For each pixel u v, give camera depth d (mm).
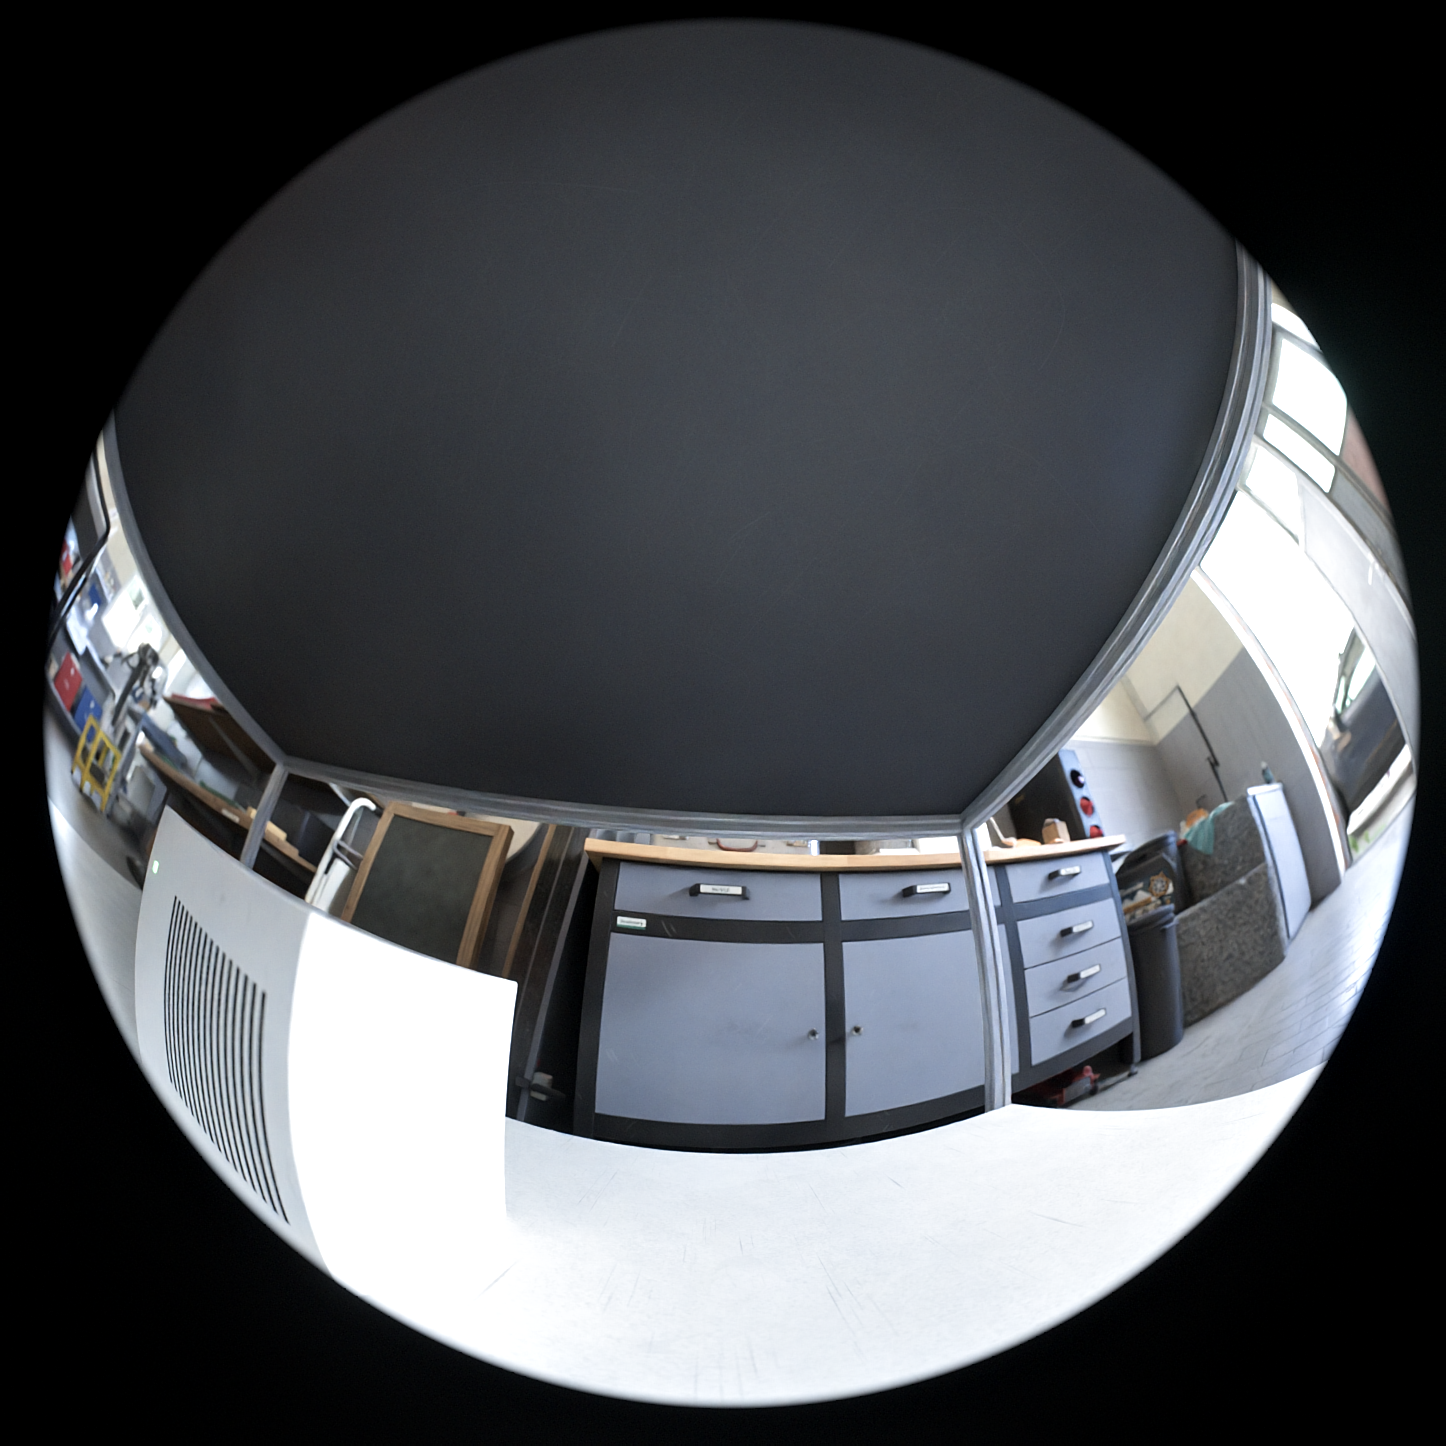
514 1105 566
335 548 338
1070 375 200
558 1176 263
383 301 149
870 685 513
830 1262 126
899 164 94
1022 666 471
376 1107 99
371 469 277
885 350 227
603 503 339
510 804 790
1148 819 1751
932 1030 719
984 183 85
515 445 288
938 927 879
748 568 393
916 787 714
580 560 386
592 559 385
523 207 122
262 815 662
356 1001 121
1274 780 988
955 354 217
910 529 348
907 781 697
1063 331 171
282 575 350
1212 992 579
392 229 91
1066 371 199
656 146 95
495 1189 156
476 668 506
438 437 269
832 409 270
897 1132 830
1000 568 367
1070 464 265
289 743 724
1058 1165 165
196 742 1233
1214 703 1581
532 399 258
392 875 993
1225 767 1443
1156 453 220
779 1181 313
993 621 421
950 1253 96
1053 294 148
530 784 751
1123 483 260
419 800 787
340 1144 58
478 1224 108
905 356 228
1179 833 1584
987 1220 125
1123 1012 664
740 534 364
